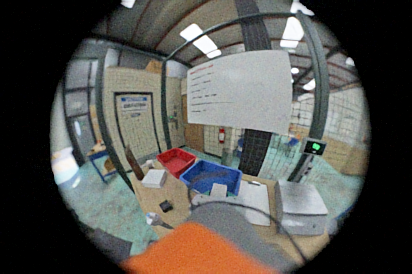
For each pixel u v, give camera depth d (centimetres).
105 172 78.3
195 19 100.9
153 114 178.4
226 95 50.9
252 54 30.7
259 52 27.7
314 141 19.5
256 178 49.9
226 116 55.9
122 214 39.4
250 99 43.2
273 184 40.5
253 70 35.3
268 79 32.6
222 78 48.0
